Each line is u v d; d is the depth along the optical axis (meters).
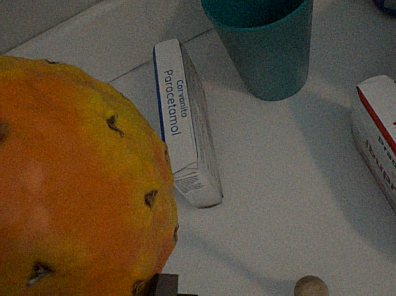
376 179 0.259
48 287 0.080
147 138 0.104
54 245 0.078
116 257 0.089
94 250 0.084
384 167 0.231
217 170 0.291
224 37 0.251
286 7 0.288
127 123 0.098
